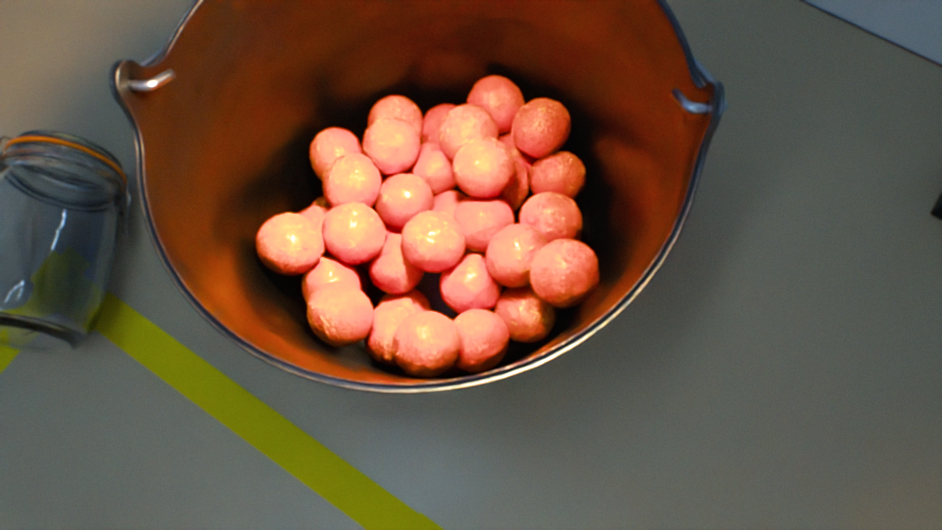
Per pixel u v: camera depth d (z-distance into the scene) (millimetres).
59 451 581
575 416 564
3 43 708
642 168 475
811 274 586
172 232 409
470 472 556
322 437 571
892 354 563
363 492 556
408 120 582
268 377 589
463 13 531
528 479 552
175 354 600
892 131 620
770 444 548
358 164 526
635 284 362
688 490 542
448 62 581
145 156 407
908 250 587
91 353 605
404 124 547
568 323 528
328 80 556
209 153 471
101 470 575
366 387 351
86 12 713
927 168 607
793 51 649
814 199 605
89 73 690
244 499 561
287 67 518
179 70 438
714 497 540
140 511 563
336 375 384
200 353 599
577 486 548
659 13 416
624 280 415
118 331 609
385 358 505
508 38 541
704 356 572
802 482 539
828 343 569
